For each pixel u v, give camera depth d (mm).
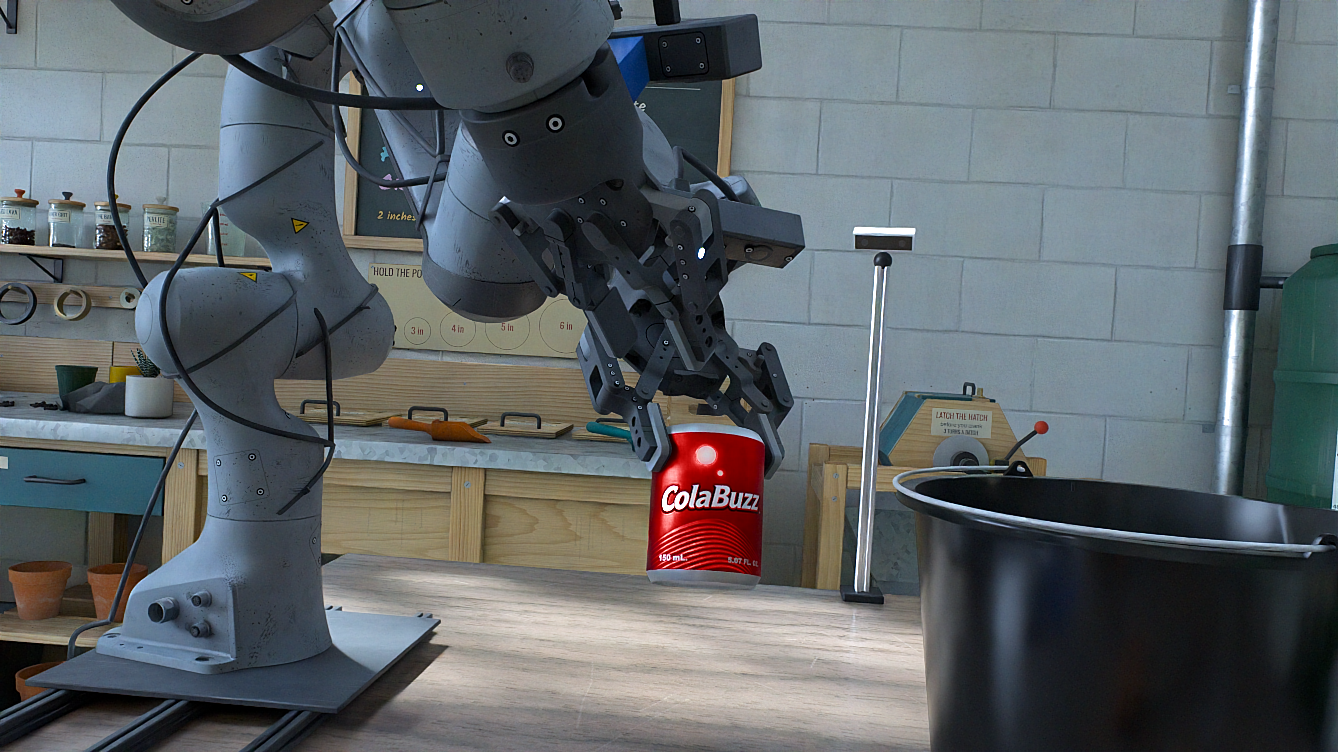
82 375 2728
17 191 2774
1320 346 2311
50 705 882
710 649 1207
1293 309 2401
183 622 989
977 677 734
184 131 2842
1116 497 964
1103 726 668
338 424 2428
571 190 450
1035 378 2707
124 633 1010
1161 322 2681
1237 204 2605
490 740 898
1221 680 641
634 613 1349
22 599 2306
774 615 1379
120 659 977
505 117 429
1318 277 2326
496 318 770
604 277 549
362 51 824
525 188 453
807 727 973
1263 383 2668
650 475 2079
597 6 421
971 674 739
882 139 2715
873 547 2559
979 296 2710
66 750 828
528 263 543
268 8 377
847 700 1056
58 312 2803
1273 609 633
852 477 2153
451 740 894
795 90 2726
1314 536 852
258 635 980
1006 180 2697
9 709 855
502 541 2151
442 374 2788
